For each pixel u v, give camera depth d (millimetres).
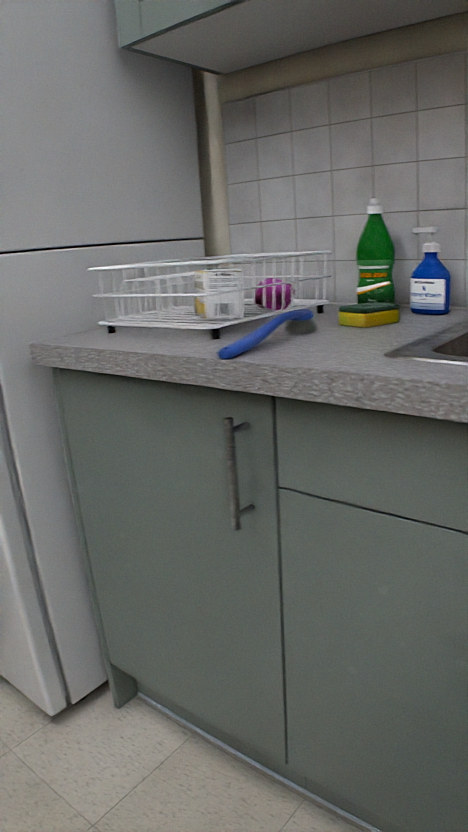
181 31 988
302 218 1274
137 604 1113
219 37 1033
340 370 634
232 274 910
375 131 1106
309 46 1110
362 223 1188
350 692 817
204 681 1049
